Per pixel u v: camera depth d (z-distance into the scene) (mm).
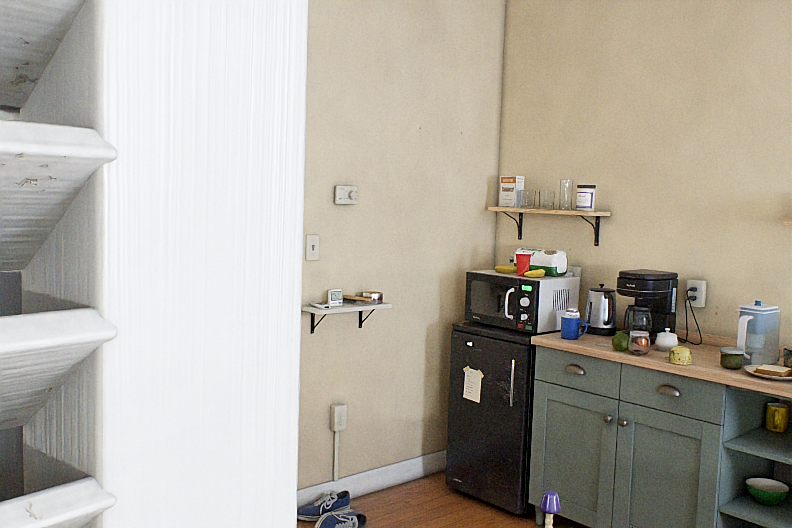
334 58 3460
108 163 122
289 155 152
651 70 3553
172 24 129
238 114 142
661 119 3525
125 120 124
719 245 3344
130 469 130
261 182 147
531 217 4098
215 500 145
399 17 3692
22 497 118
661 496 3009
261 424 152
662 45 3508
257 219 147
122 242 125
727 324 3329
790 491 3022
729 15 3277
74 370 129
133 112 125
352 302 3557
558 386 3348
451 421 3829
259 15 144
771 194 3174
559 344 3310
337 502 3540
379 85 3647
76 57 124
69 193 125
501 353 3571
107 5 120
